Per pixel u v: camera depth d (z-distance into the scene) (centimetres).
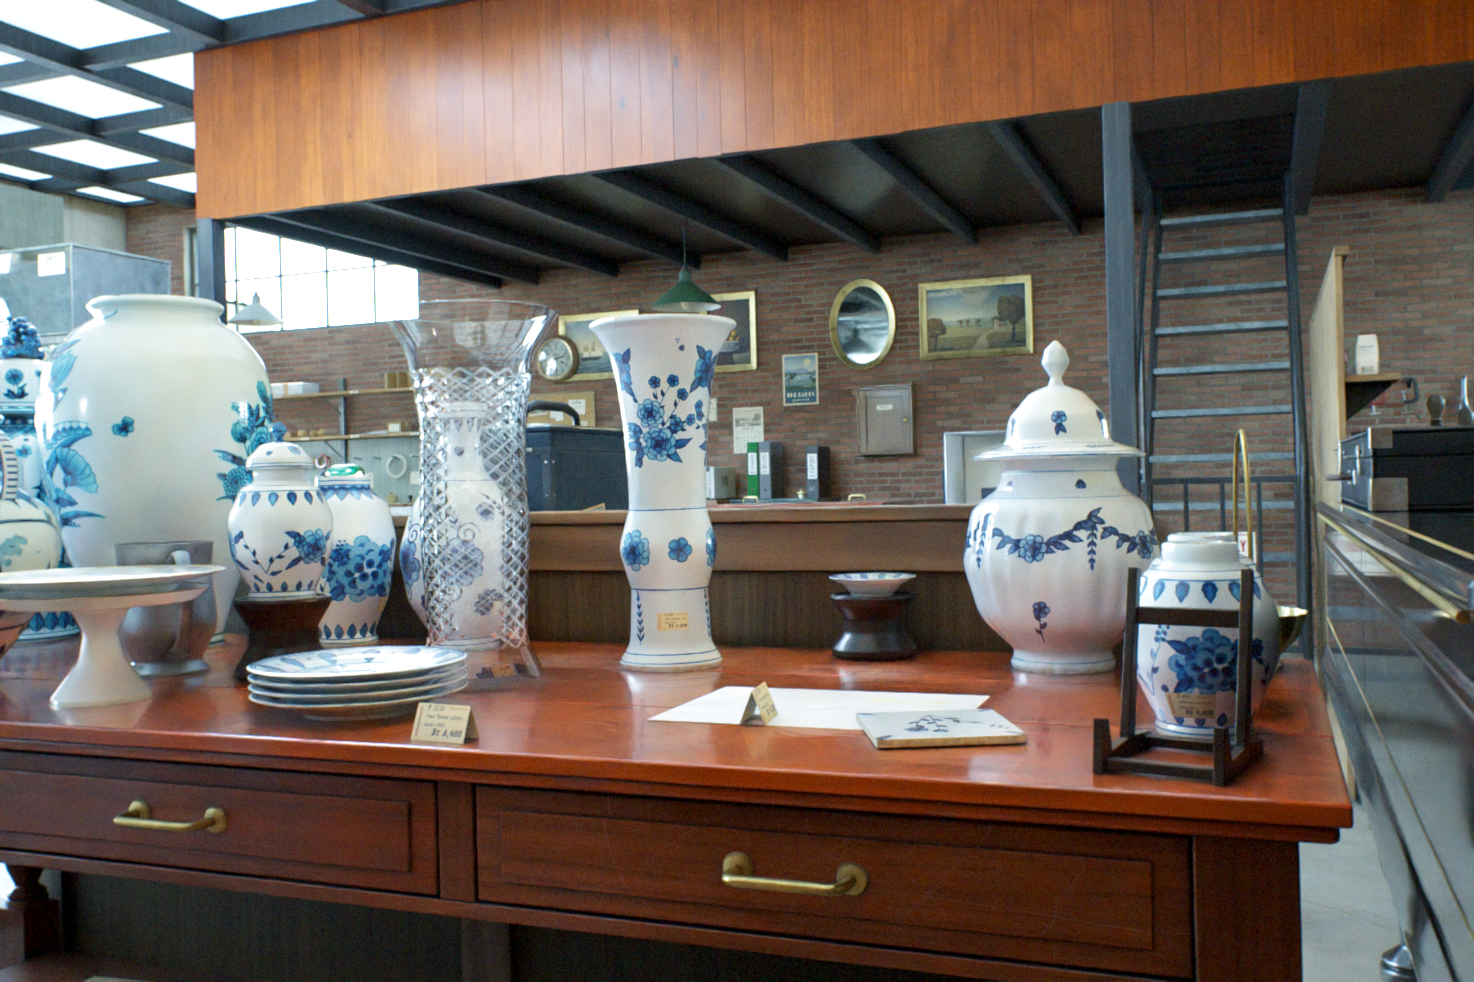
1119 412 503.3
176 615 166.8
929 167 643.8
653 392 161.6
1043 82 512.9
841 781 102.6
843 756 108.9
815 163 630.1
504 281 929.3
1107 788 95.4
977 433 763.0
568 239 806.3
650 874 112.6
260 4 640.6
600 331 163.5
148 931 229.6
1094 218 777.8
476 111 609.5
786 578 185.4
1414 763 109.0
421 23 620.5
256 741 124.1
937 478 814.5
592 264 861.9
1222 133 750.9
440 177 617.2
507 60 603.2
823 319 841.0
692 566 162.6
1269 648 110.3
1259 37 483.6
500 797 118.6
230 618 222.3
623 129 581.3
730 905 109.9
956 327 808.1
